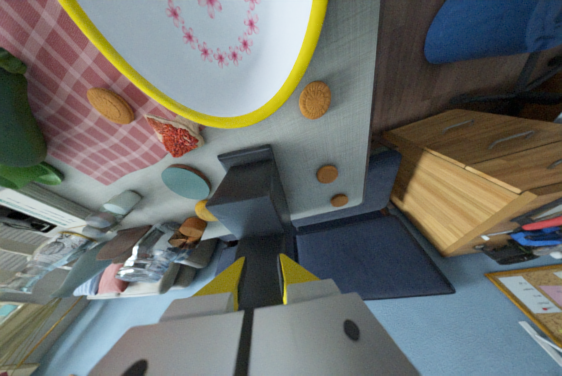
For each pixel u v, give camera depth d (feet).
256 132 0.658
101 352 3.266
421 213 2.515
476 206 1.587
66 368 3.260
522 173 1.291
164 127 0.573
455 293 1.973
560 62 2.071
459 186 1.717
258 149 0.684
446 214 2.010
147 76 0.396
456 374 1.514
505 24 1.246
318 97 0.524
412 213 2.766
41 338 3.843
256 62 0.463
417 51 2.080
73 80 0.496
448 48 1.761
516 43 1.265
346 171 0.848
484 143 1.707
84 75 0.487
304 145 0.714
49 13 0.382
